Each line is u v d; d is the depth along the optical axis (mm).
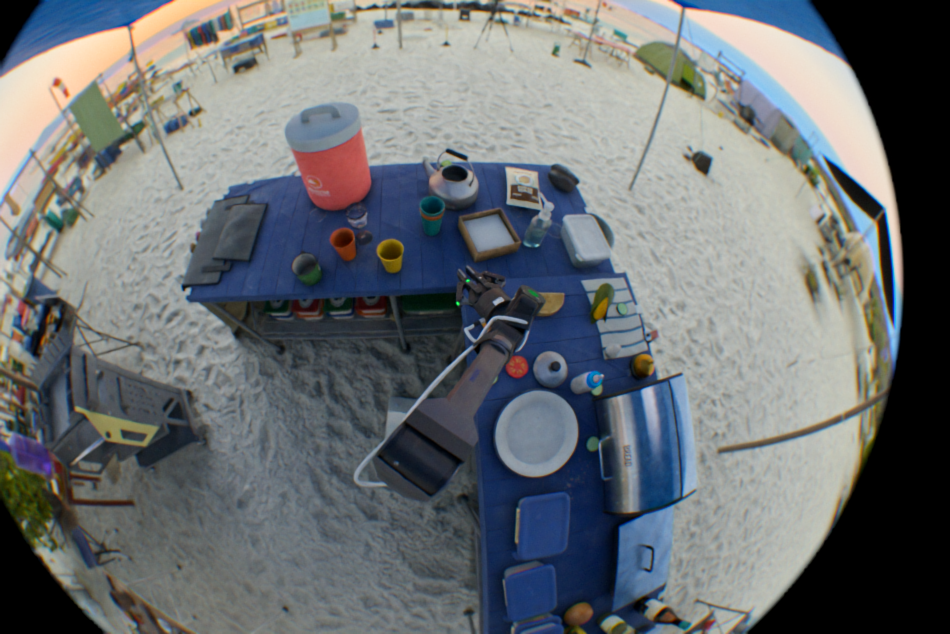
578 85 3791
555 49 4483
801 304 1748
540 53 4606
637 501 456
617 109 3465
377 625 832
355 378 1634
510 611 361
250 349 1695
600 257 908
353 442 1451
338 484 1324
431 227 994
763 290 1886
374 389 1605
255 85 3908
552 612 377
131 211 2461
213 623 562
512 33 5448
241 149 2819
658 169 2725
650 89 4415
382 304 1387
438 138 2746
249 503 1204
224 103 3664
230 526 1098
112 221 2414
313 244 1034
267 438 1427
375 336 1467
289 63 4368
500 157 2605
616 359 757
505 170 1234
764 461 989
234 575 898
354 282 956
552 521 491
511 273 973
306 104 3262
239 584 865
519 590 397
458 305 645
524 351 781
